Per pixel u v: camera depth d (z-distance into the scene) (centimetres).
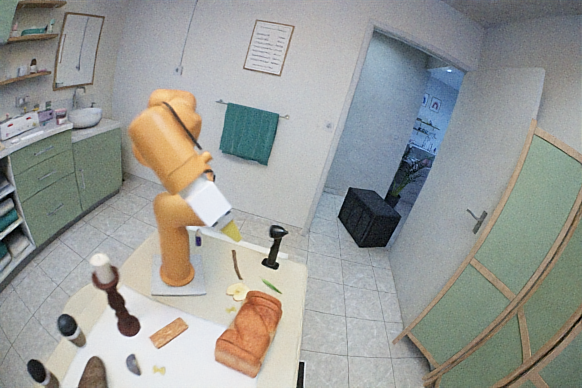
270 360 51.4
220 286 70.6
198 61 168.6
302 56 162.1
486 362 58.9
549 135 55.4
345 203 269.3
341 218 272.1
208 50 164.1
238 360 41.7
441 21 131.8
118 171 181.7
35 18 43.6
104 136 149.0
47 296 72.1
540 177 62.0
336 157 320.8
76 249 116.7
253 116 176.8
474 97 133.2
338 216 280.8
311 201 213.1
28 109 80.3
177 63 169.7
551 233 55.0
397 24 140.9
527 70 71.2
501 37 103.5
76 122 121.2
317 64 163.7
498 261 79.7
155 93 50.9
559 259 46.8
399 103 279.4
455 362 84.8
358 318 148.7
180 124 31.5
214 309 61.7
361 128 300.2
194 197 29.7
